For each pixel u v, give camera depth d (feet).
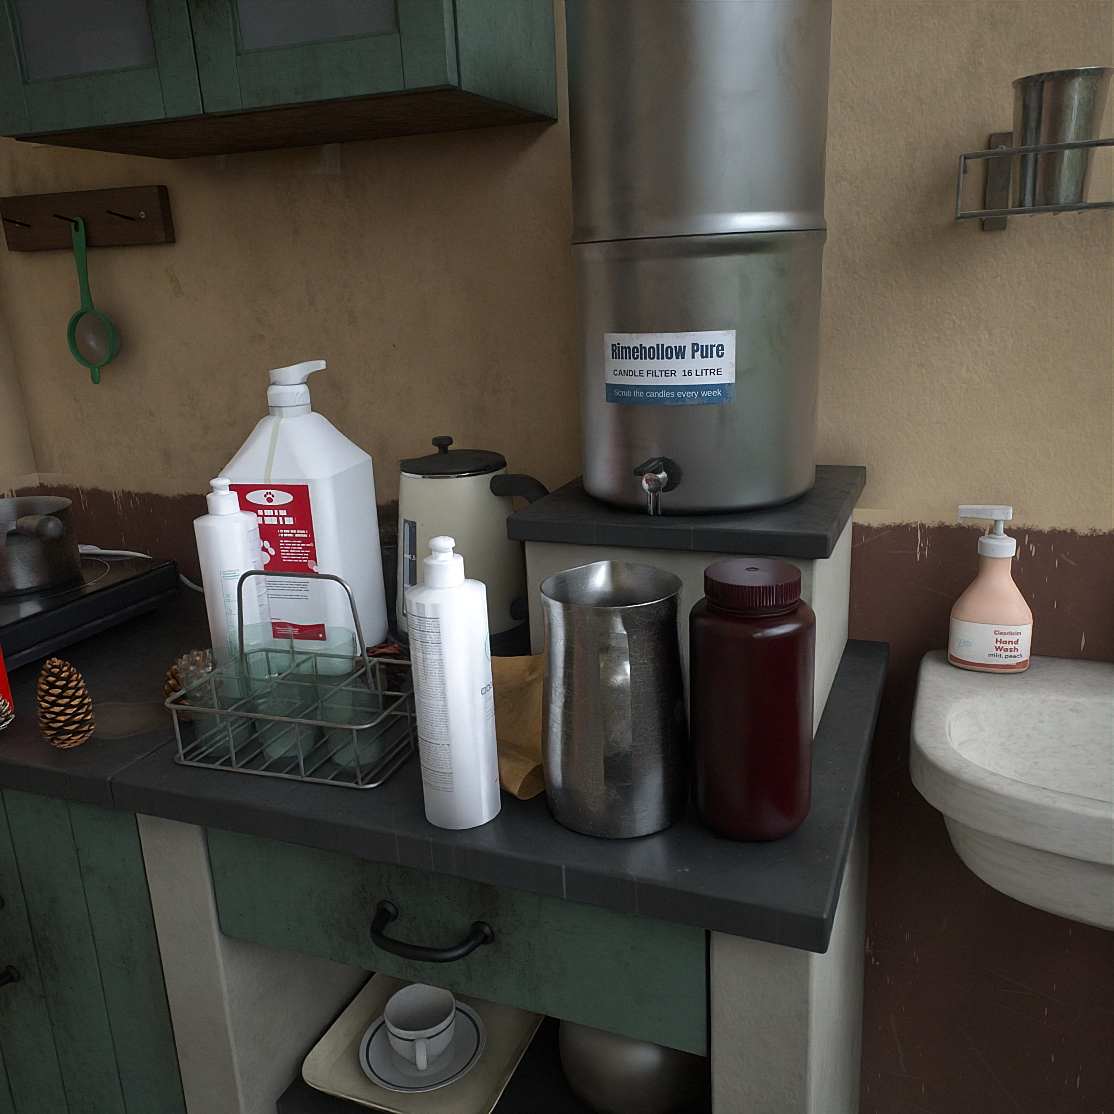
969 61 3.074
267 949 3.321
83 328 4.606
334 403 4.279
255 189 4.132
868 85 3.191
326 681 3.532
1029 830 2.601
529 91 3.343
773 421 2.829
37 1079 3.677
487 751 2.528
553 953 2.613
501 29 3.127
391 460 4.251
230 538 3.272
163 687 3.552
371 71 2.941
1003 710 3.194
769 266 2.700
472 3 2.945
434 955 2.587
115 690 3.548
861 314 3.384
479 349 3.952
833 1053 2.926
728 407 2.776
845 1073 3.404
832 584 3.105
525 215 3.729
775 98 2.587
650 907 2.321
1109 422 3.200
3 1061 3.735
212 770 2.927
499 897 2.629
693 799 2.500
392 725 3.159
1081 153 2.731
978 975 3.898
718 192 2.616
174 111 3.228
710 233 2.635
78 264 4.458
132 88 3.263
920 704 3.133
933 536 3.498
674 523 2.827
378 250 3.998
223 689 3.440
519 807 2.639
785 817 2.389
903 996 4.045
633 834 2.462
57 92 3.377
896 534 3.543
